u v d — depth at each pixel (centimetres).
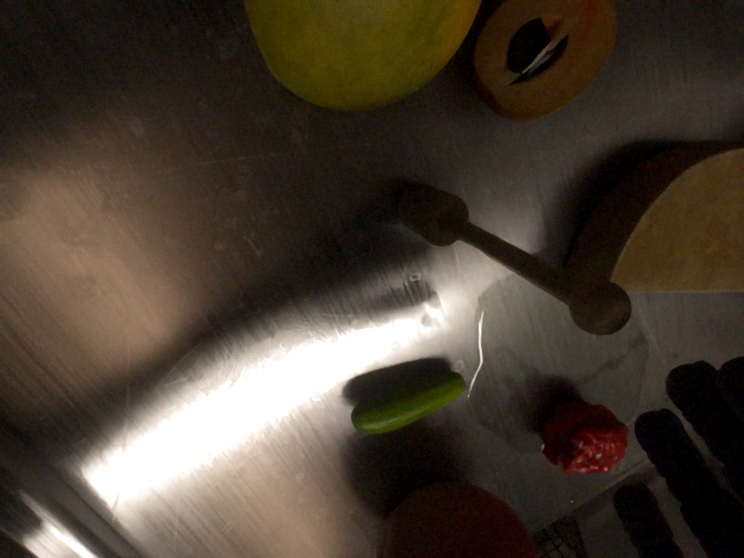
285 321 19.4
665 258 20.4
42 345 16.9
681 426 14.3
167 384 18.8
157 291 17.5
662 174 19.9
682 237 20.4
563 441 24.3
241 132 16.5
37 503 17.5
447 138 18.8
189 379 19.0
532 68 16.7
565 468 23.4
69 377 17.6
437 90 18.1
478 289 21.7
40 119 14.7
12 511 17.2
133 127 15.5
